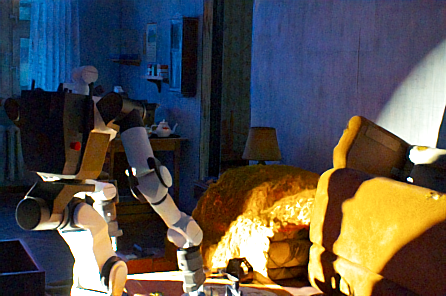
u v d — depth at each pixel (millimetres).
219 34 6114
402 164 3510
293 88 4813
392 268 2765
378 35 4015
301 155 4744
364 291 2941
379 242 2859
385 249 2816
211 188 4365
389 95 3943
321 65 4516
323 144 4515
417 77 3742
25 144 2613
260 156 4700
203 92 6102
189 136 6353
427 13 3666
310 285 3449
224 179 4392
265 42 5131
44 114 2549
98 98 2652
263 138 4714
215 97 6149
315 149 4596
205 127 6144
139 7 7410
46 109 2546
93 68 2705
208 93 6125
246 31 7313
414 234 2681
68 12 7483
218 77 6154
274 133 4758
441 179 3266
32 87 2695
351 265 3038
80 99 2585
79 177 2638
